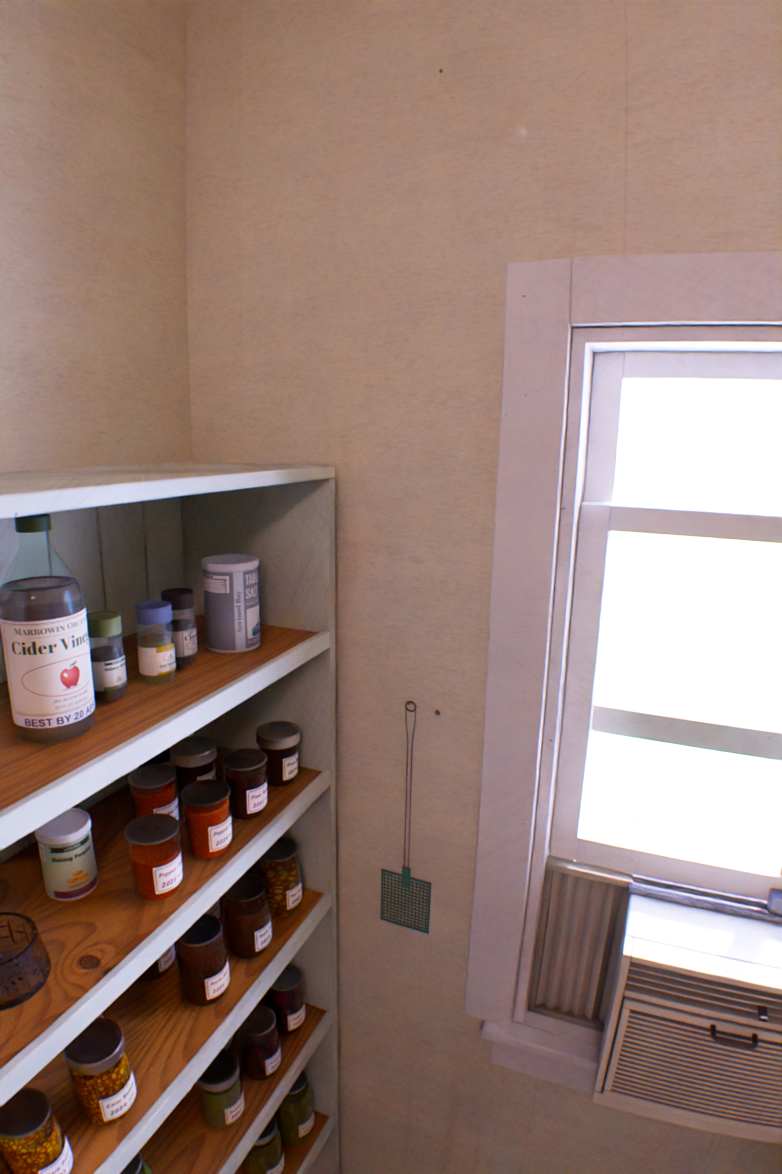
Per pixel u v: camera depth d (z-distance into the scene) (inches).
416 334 38.12
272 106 38.73
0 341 31.66
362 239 38.25
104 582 39.56
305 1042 46.78
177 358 44.01
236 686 33.12
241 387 43.76
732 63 28.39
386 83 35.63
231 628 38.07
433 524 40.07
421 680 42.60
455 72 33.97
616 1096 37.09
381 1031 50.59
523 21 31.89
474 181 34.93
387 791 45.47
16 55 29.27
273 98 38.59
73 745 26.73
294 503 41.60
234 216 41.39
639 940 36.24
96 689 30.86
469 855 43.78
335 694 45.63
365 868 47.67
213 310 43.45
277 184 39.71
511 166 33.96
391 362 39.09
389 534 41.43
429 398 38.58
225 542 44.49
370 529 41.92
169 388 43.63
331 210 38.65
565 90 31.94
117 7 34.37
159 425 43.15
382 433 40.25
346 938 49.91
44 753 25.95
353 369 40.19
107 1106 28.04
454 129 34.72
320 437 42.07
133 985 38.05
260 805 38.90
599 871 41.90
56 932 29.15
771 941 35.36
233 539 44.16
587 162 32.37
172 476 28.71
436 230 36.37
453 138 34.85
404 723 43.79
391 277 38.02
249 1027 42.65
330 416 41.47
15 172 30.77
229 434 44.91
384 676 43.69
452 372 37.70
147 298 40.74
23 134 30.74
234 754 39.54
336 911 49.73
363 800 46.48
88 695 27.57
